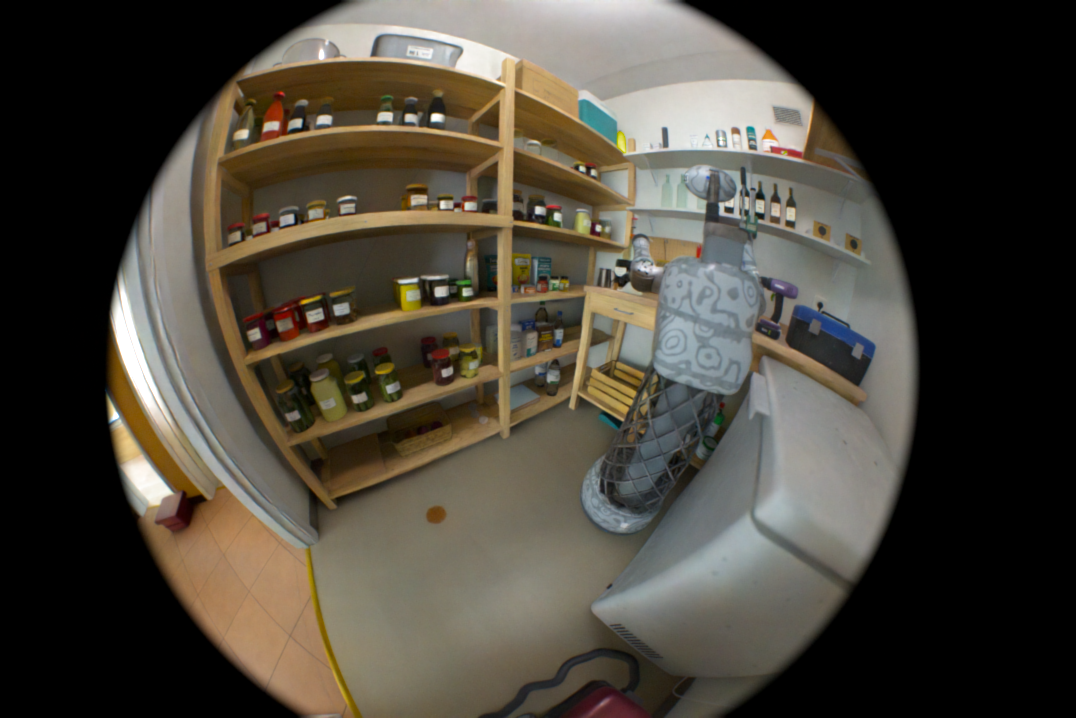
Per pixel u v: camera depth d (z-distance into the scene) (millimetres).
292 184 454
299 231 393
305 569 480
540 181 998
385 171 670
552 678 278
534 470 1123
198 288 239
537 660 351
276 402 752
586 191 1088
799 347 426
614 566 650
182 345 183
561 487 1025
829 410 181
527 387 1671
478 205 995
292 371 697
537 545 765
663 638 229
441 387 973
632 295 973
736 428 461
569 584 608
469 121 705
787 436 164
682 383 446
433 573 632
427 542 748
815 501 74
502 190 715
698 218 868
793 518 87
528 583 621
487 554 727
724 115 394
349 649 266
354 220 481
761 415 299
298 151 299
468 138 536
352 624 362
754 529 128
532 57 533
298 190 485
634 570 467
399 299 820
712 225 315
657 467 615
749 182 536
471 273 942
